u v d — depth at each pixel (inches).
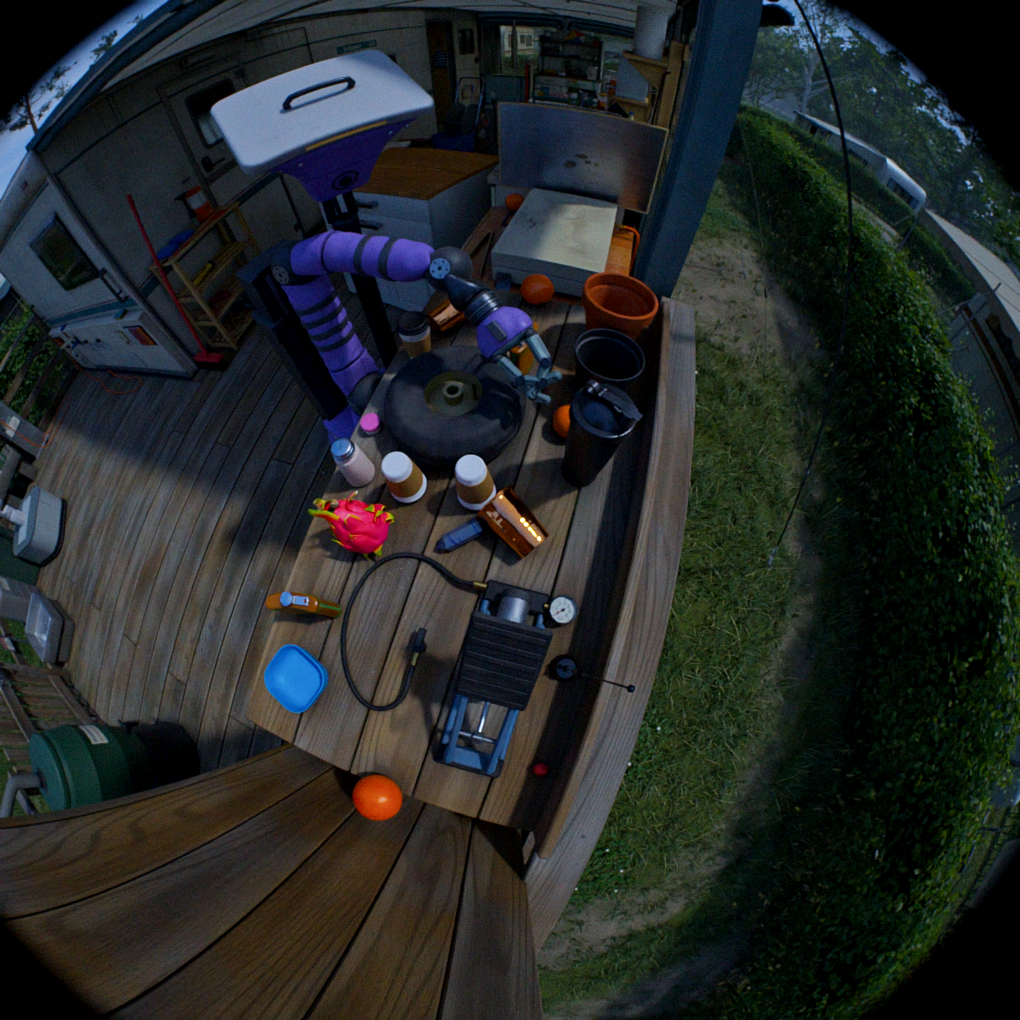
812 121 190.01
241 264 73.84
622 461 27.12
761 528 78.07
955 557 41.33
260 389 73.07
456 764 20.59
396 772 20.99
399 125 14.66
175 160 38.17
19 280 37.00
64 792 19.01
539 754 21.17
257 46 27.62
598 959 46.60
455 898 13.94
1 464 56.78
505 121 33.63
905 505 56.85
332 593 24.80
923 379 53.59
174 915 5.23
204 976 3.21
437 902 13.22
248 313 78.76
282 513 63.49
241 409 71.69
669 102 24.25
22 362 75.46
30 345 82.09
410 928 10.56
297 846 14.15
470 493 23.71
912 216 153.98
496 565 25.07
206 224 51.65
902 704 43.19
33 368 88.53
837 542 76.87
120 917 3.28
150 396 76.32
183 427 71.53
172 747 44.60
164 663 54.89
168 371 75.59
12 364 70.42
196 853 9.51
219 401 73.02
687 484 24.72
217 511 64.22
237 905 7.79
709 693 68.66
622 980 42.75
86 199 24.87
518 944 10.62
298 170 14.58
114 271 41.66
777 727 63.75
